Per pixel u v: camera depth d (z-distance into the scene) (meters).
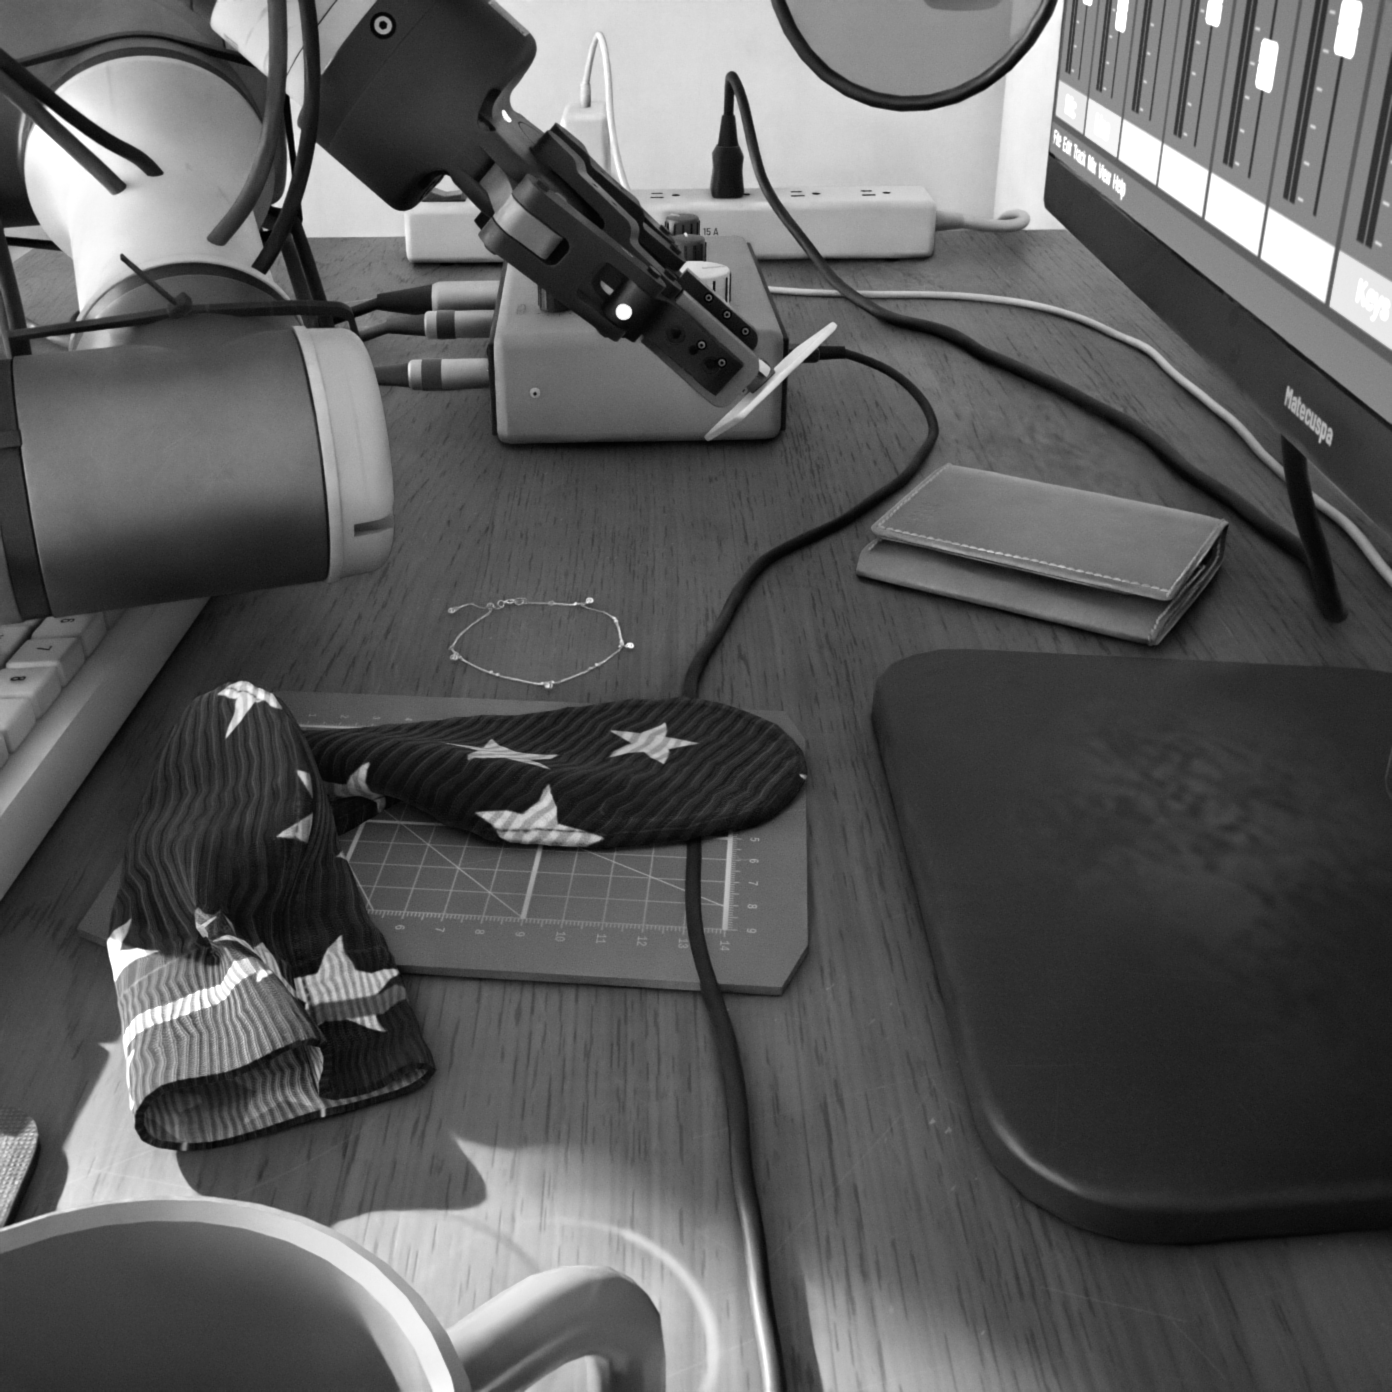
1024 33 0.784
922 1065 0.357
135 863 0.404
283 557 0.462
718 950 0.390
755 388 0.577
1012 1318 0.296
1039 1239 0.313
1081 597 0.550
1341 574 0.584
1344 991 0.359
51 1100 0.353
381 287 0.982
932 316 0.901
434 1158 0.335
